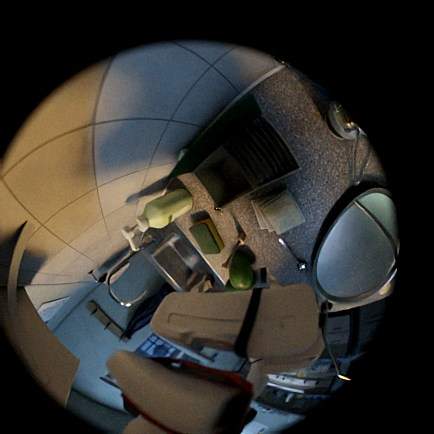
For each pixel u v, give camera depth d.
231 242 0.301
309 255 0.169
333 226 0.096
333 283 0.133
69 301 0.434
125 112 0.052
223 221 0.278
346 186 0.053
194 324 0.113
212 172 0.194
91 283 0.634
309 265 0.177
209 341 0.084
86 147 0.059
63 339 0.449
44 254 0.098
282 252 0.216
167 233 0.476
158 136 0.117
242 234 0.255
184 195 0.273
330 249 0.122
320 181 0.090
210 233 0.288
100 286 0.903
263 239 0.234
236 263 0.274
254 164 0.095
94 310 0.780
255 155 0.088
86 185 0.103
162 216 0.236
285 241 0.198
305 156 0.086
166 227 0.453
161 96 0.051
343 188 0.060
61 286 0.240
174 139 0.143
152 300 1.037
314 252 0.157
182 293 0.165
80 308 0.715
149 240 0.532
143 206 0.327
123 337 0.837
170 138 0.135
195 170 0.162
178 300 0.155
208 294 0.143
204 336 0.083
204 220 0.301
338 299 0.120
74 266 0.238
